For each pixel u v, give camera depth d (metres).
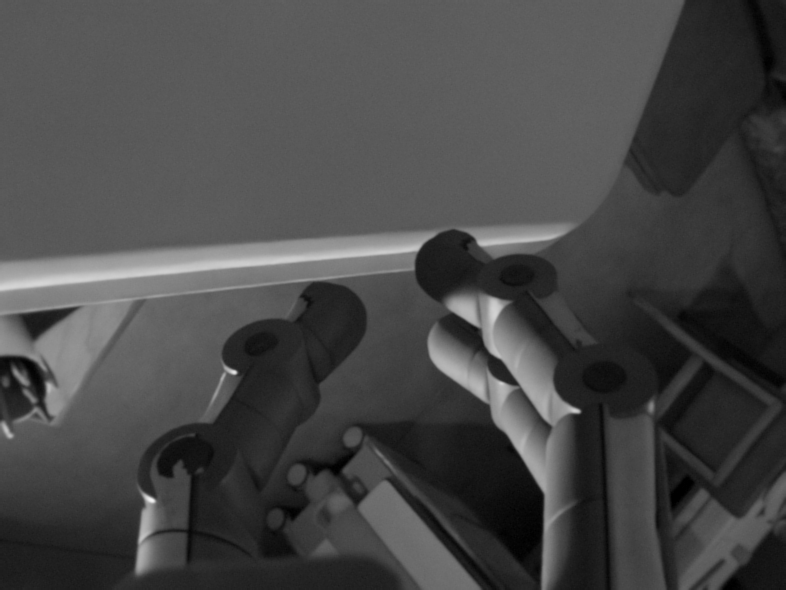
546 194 0.270
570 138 0.261
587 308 2.627
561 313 0.139
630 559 0.095
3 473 1.550
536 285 0.143
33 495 1.633
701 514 2.722
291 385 0.155
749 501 2.262
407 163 0.223
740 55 1.505
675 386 2.599
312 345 0.163
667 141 1.516
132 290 0.208
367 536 1.865
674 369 3.435
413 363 2.203
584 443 0.110
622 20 0.242
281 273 0.237
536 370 0.129
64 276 0.179
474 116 0.228
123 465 1.751
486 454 2.781
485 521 3.113
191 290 0.220
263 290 1.716
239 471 0.134
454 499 2.323
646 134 1.464
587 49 0.240
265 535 2.248
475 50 0.213
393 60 0.199
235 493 0.133
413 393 2.287
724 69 1.493
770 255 3.419
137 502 1.847
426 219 0.241
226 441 0.137
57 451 1.609
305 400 0.162
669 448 2.582
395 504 1.885
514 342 0.137
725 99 1.562
